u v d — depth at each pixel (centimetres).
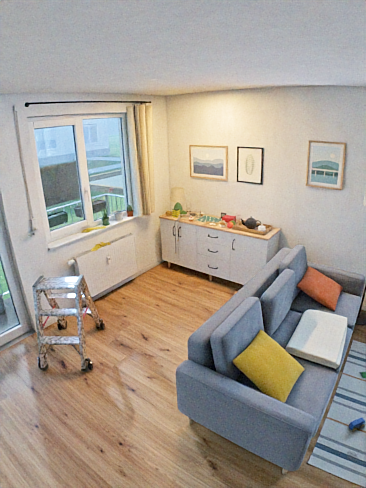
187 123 394.7
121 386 241.6
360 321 301.3
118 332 310.6
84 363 252.5
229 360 179.5
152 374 254.5
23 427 198.0
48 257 308.0
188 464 175.4
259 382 171.7
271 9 87.5
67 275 331.9
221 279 410.2
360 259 310.9
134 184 380.6
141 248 424.0
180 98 388.5
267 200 360.3
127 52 145.6
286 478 160.4
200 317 331.8
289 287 239.2
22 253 282.9
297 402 169.8
